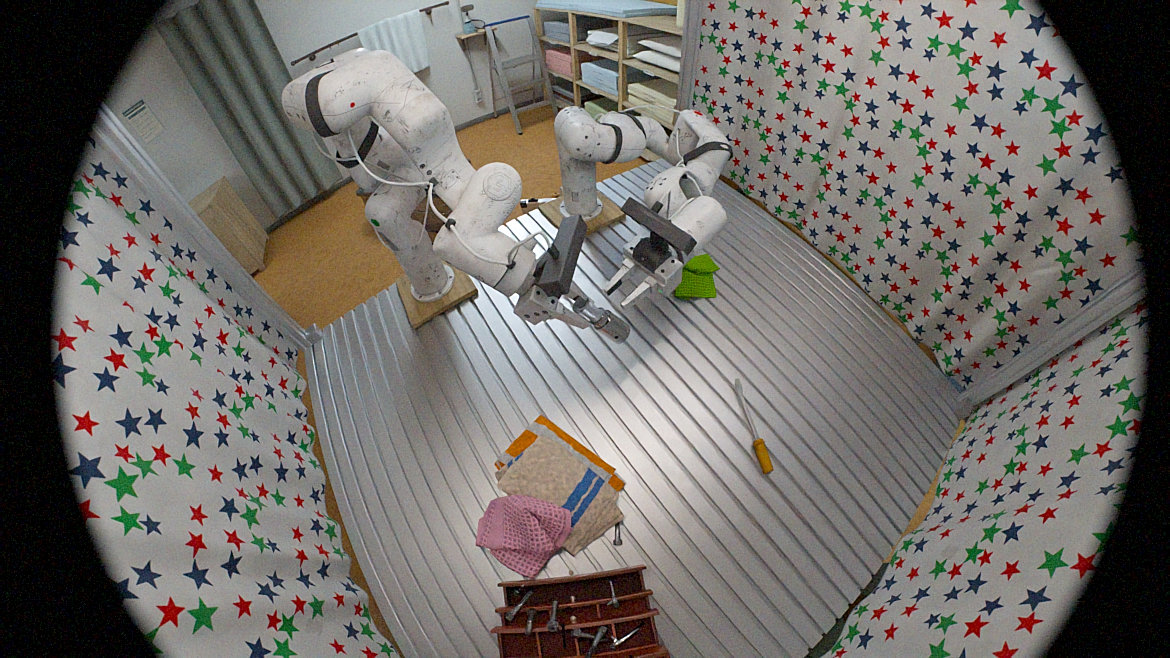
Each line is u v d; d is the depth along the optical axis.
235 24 1.163
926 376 0.709
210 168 1.731
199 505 0.263
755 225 1.001
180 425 0.287
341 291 2.023
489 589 0.523
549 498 0.566
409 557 0.545
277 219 2.507
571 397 0.726
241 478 0.380
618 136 0.728
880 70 0.506
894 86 0.504
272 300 0.668
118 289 0.238
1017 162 0.356
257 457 0.435
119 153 0.234
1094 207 0.255
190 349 0.373
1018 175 0.365
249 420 0.472
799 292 0.870
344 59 0.362
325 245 2.304
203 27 1.020
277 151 2.066
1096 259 0.278
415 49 2.186
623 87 2.290
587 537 0.561
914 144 0.543
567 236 0.453
